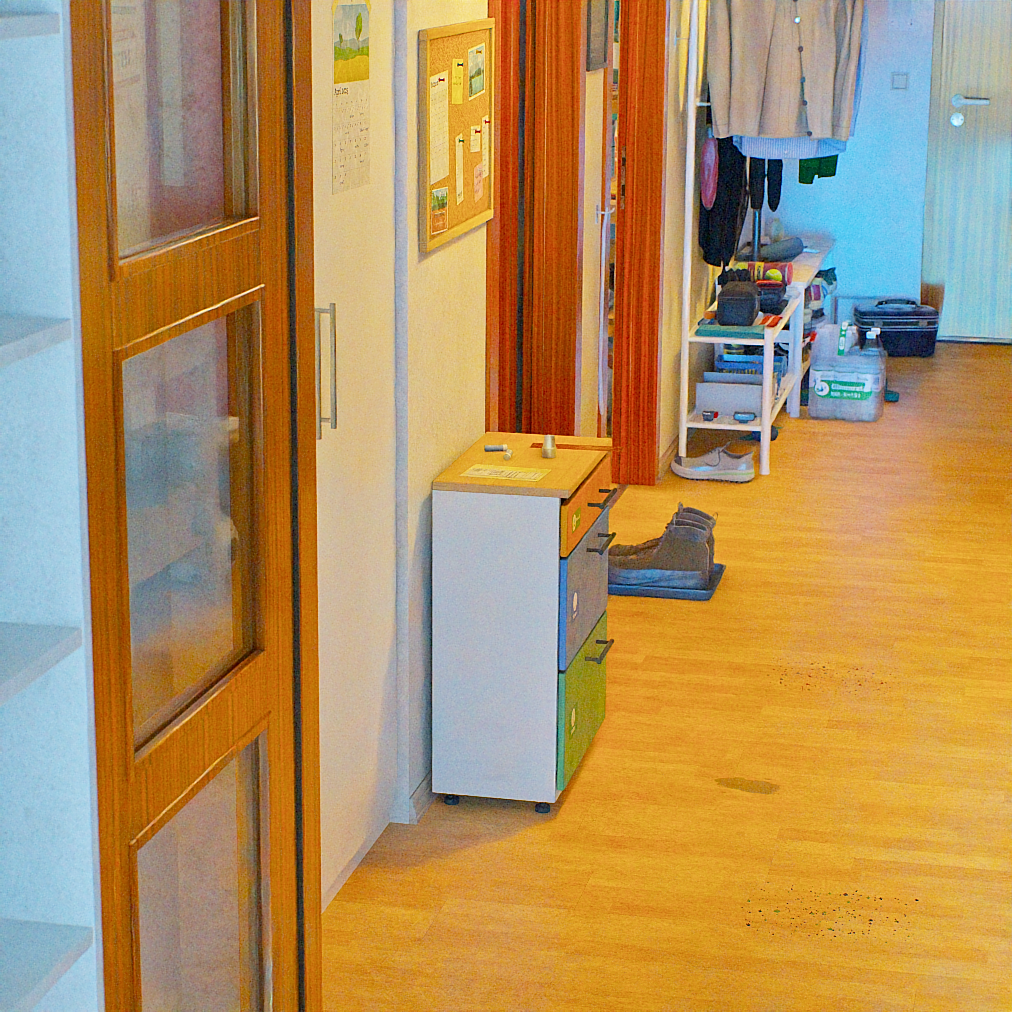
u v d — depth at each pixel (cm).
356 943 433.2
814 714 559.5
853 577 675.4
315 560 351.3
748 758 529.9
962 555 699.7
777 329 811.0
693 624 629.4
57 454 222.6
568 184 621.5
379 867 467.7
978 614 640.8
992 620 635.4
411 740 488.1
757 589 662.6
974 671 592.4
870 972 423.2
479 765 495.6
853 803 503.7
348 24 421.3
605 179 659.1
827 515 744.9
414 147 461.9
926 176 1034.3
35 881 233.8
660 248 762.2
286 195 327.2
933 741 541.9
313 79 403.5
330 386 414.5
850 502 761.6
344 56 420.1
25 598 226.8
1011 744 540.4
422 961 426.0
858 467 810.0
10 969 224.0
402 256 462.2
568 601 485.2
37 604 226.7
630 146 755.4
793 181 1048.5
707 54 848.2
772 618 635.4
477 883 460.4
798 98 771.5
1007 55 1013.5
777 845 480.6
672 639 616.2
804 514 745.9
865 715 559.1
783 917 446.1
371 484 454.9
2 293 220.0
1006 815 497.7
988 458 825.2
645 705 564.7
